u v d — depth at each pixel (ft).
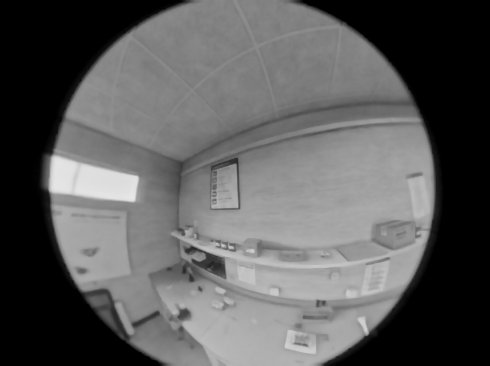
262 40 0.804
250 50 1.023
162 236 4.046
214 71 1.446
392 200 1.002
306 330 0.794
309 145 2.470
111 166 2.273
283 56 1.081
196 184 4.699
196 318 1.338
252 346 0.678
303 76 1.451
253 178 3.213
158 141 3.518
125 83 0.874
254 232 2.863
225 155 3.862
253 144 3.298
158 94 1.612
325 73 1.184
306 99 2.115
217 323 1.285
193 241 3.252
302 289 1.765
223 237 3.375
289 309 1.570
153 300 2.236
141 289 2.077
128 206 2.833
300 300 1.654
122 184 2.825
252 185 3.187
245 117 3.049
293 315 1.335
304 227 2.214
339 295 1.181
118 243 2.052
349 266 1.337
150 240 3.416
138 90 1.237
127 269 1.975
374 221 1.248
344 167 1.893
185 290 2.377
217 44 0.861
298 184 2.496
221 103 2.416
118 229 2.216
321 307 1.127
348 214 1.686
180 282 2.755
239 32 0.661
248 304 1.998
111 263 1.505
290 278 2.029
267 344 0.689
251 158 3.385
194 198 4.595
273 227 2.621
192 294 2.254
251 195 3.142
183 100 2.054
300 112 2.657
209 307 1.814
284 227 2.474
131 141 2.908
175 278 2.925
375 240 1.121
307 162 2.450
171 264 3.964
